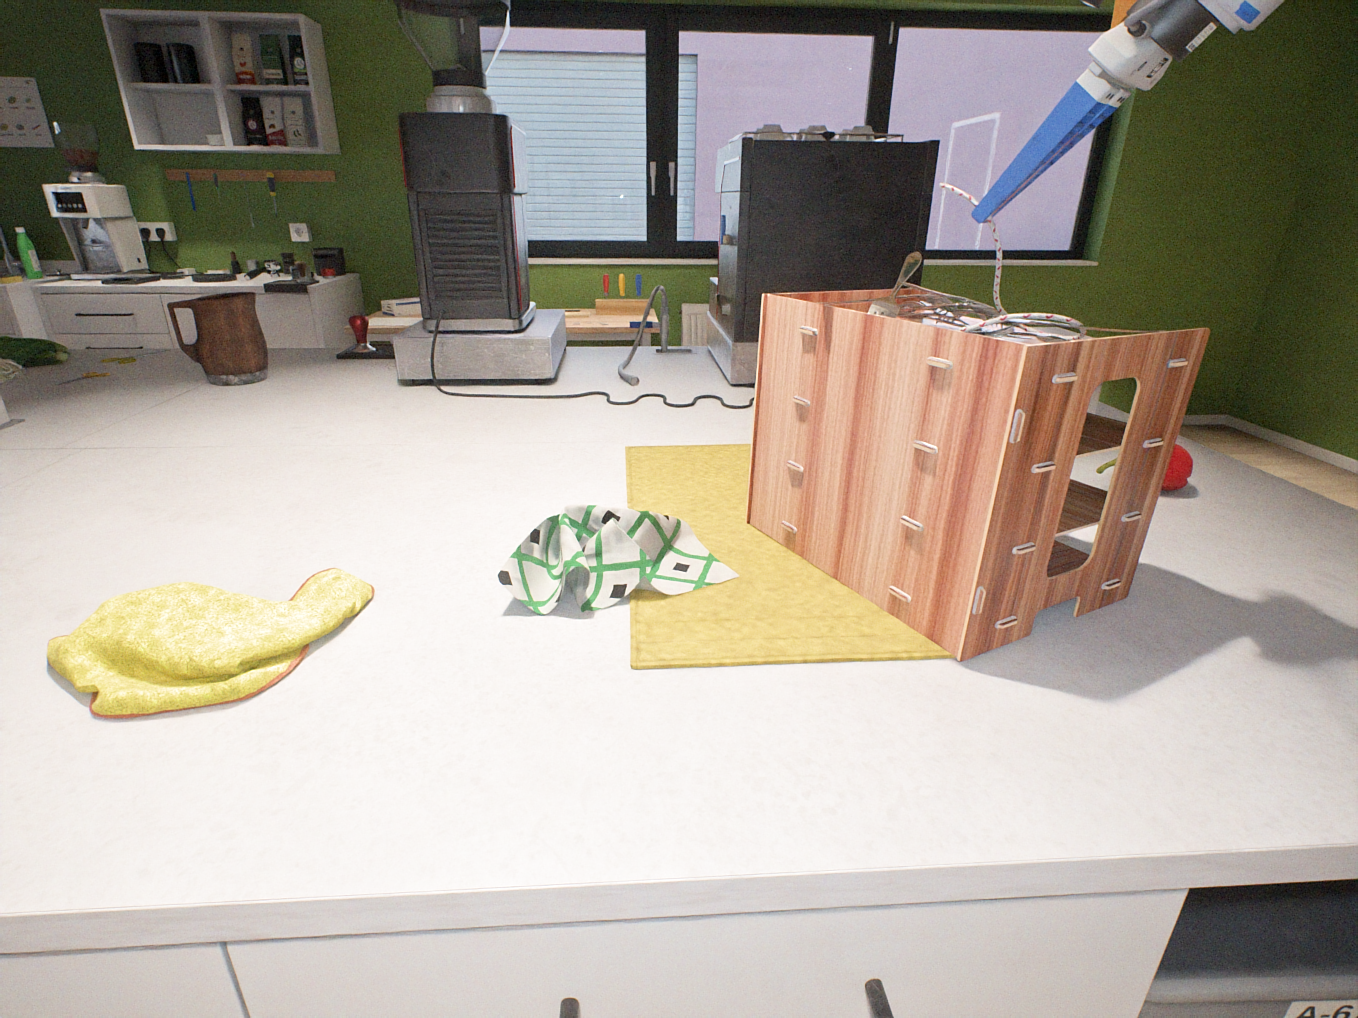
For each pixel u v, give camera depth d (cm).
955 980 48.1
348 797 47.6
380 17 333.7
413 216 140.3
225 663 55.9
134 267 346.9
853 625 66.6
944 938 46.4
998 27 364.6
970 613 59.4
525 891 41.5
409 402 139.5
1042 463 56.9
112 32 312.9
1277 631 67.0
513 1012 46.4
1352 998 64.6
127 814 46.1
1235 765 51.0
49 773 49.4
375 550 80.9
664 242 393.5
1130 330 60.2
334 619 64.5
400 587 73.3
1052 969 48.3
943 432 59.3
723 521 88.0
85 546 81.3
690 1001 47.1
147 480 100.2
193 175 352.3
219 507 91.7
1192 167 390.6
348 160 355.5
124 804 46.9
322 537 83.9
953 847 44.3
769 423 80.0
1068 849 44.2
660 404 139.6
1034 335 63.4
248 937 41.4
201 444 114.9
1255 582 75.7
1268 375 419.8
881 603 69.0
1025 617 64.0
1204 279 414.8
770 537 83.8
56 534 84.1
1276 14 364.7
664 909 42.8
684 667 61.0
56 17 325.7
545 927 43.6
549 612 69.1
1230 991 62.1
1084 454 60.1
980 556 57.5
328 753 51.3
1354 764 51.1
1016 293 402.8
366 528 86.3
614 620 67.9
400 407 136.1
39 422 125.3
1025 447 55.1
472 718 54.9
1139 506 67.2
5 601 70.1
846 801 47.6
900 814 46.6
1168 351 60.3
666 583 73.4
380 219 366.7
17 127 340.4
